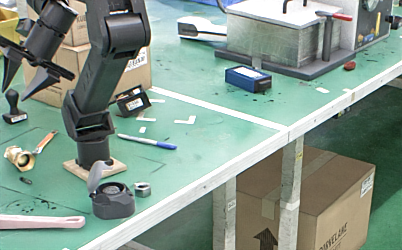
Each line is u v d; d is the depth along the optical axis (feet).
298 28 6.372
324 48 6.740
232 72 6.224
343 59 6.941
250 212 7.979
